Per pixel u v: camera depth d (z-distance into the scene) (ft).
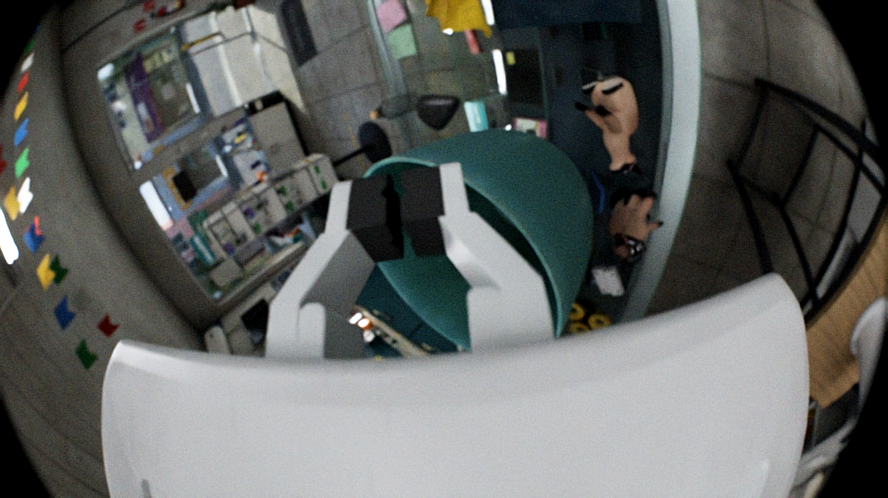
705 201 2.783
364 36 5.132
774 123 1.352
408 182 0.210
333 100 7.448
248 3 6.375
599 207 2.243
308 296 0.175
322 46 6.177
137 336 4.586
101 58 3.071
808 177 1.139
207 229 4.506
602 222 2.741
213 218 4.880
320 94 7.690
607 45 1.628
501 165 0.768
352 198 0.210
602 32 1.301
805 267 0.941
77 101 2.947
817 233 1.203
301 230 11.654
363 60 5.664
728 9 0.989
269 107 9.439
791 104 0.870
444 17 1.010
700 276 3.358
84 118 3.569
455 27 1.045
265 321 9.453
